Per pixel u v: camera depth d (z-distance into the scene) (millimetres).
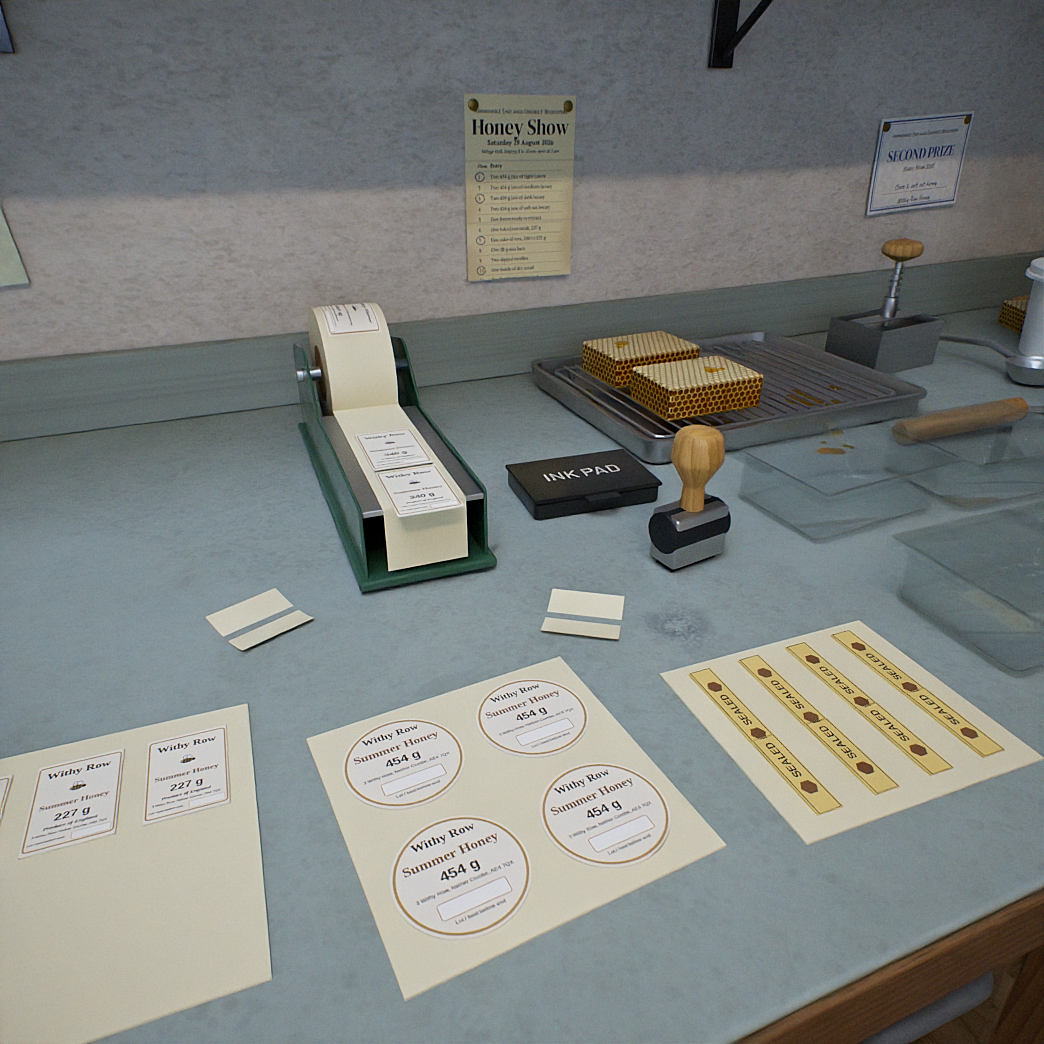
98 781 326
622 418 645
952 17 843
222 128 619
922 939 270
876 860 296
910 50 839
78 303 631
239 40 600
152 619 427
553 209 750
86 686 380
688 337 857
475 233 729
